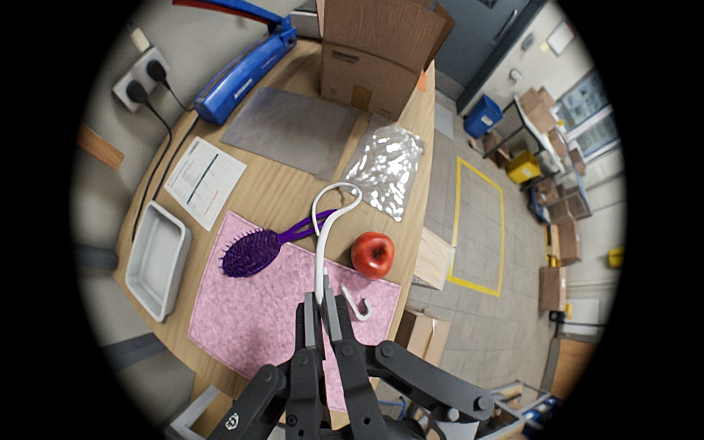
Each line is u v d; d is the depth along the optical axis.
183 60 0.236
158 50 0.156
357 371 0.054
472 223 1.405
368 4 0.167
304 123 0.347
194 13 0.181
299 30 0.455
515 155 1.832
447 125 1.754
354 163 0.334
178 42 0.193
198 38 0.239
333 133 0.349
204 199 0.265
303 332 0.077
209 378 0.168
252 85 0.353
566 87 0.664
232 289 0.229
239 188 0.284
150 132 0.234
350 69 0.296
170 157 0.273
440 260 0.846
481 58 1.276
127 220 0.206
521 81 1.026
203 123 0.313
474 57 1.317
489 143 1.701
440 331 0.824
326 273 0.254
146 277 0.188
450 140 1.685
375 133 0.367
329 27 0.218
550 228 1.718
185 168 0.274
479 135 1.732
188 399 0.433
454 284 1.203
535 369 0.966
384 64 0.265
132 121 0.172
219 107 0.280
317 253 0.102
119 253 0.178
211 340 0.192
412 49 0.216
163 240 0.220
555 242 1.484
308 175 0.312
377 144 0.358
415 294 1.140
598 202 0.922
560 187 1.471
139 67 0.124
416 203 0.330
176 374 0.385
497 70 1.122
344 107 0.378
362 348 0.067
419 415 0.733
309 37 0.477
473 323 1.117
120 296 0.185
